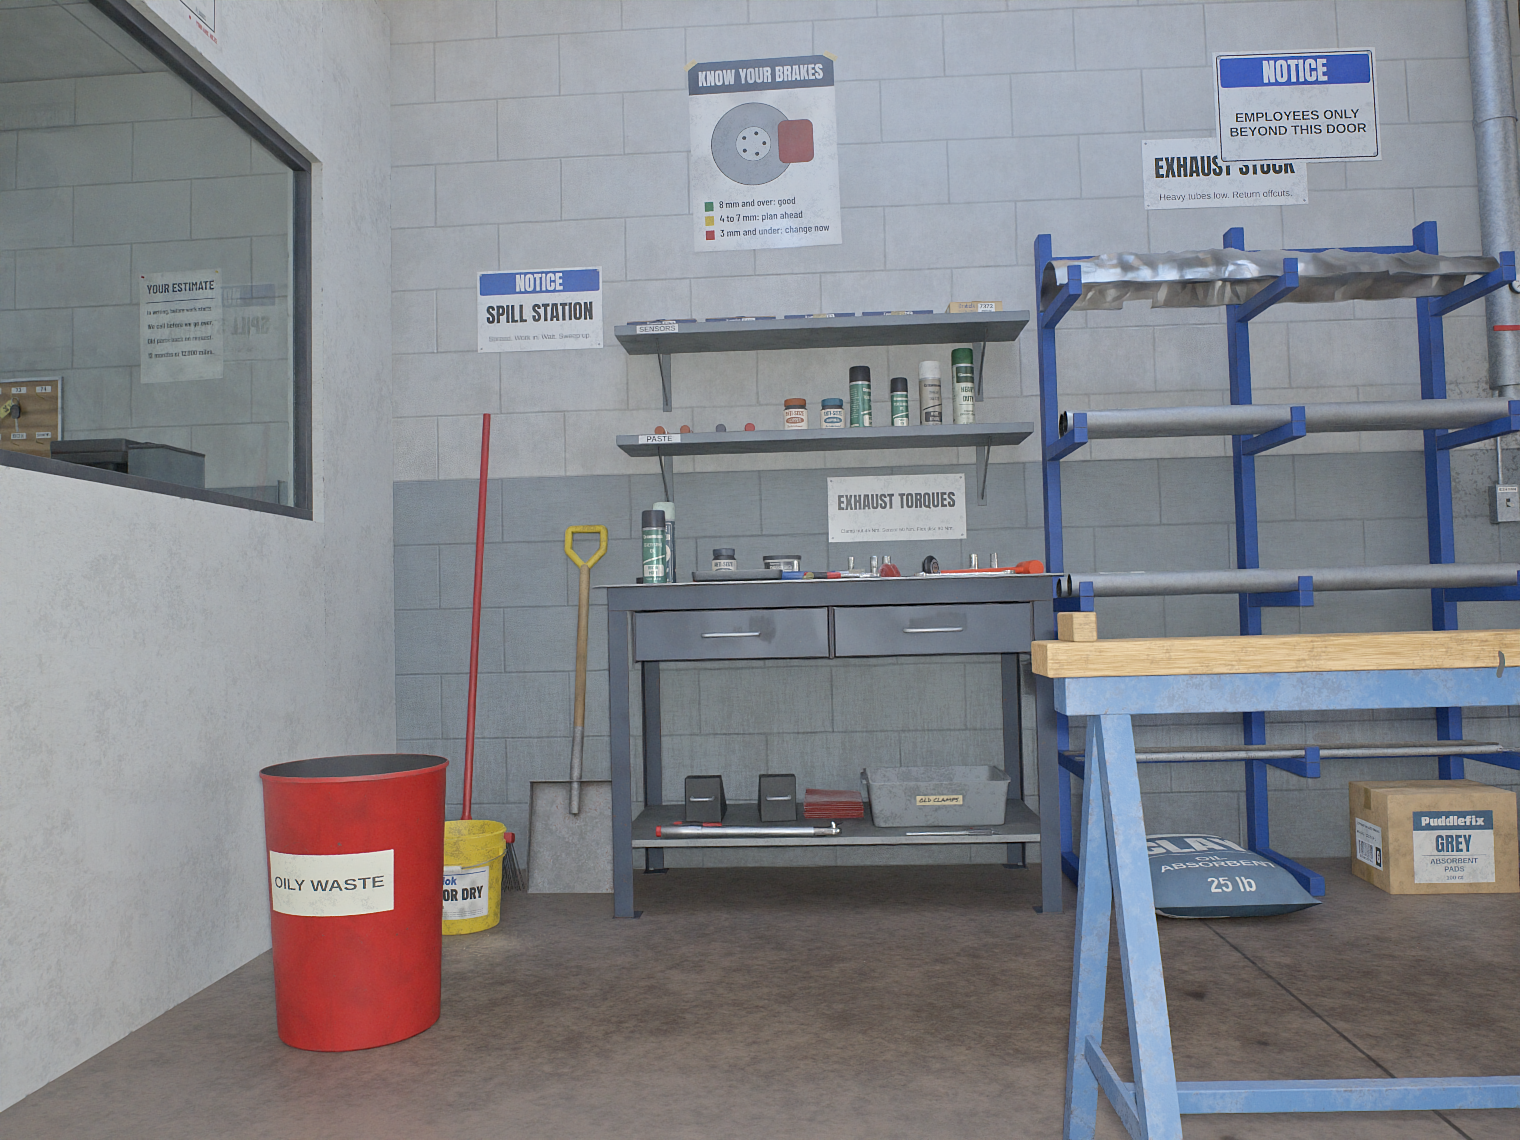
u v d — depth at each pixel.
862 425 3.343
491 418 3.550
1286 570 3.025
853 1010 2.187
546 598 3.519
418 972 2.106
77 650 2.017
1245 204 3.442
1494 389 3.328
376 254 3.467
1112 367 3.448
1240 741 3.385
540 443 3.538
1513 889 2.889
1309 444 3.406
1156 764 3.397
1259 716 3.307
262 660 2.696
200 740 2.414
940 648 2.859
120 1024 2.103
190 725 2.377
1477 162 3.332
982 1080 1.843
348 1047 2.026
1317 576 3.010
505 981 2.411
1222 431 3.173
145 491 2.238
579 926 2.833
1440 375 3.314
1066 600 3.153
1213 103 3.460
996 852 3.413
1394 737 3.360
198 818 2.396
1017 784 3.394
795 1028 2.100
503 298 3.560
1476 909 2.748
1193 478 3.422
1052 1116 1.703
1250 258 3.081
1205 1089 1.146
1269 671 1.123
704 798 3.093
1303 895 2.687
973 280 3.481
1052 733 2.852
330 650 3.074
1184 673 1.128
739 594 2.904
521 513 3.533
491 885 2.829
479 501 3.456
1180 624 3.408
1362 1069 1.833
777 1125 1.699
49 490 1.953
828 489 3.480
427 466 3.555
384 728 3.438
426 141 3.595
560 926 2.836
